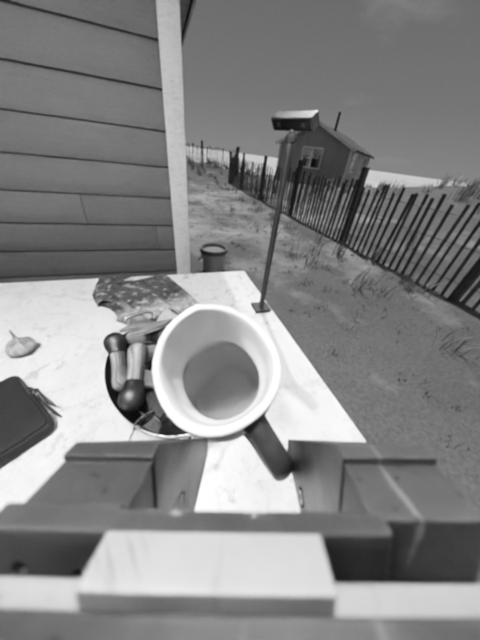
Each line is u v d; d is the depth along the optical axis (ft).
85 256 3.568
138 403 1.427
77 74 2.474
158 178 3.259
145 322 1.945
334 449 0.215
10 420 1.318
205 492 1.224
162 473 0.220
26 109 2.491
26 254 3.309
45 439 1.349
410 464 0.195
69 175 2.936
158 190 3.338
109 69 2.507
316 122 1.599
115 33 2.384
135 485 0.177
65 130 2.689
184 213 3.609
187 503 0.311
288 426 1.577
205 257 8.402
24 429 1.294
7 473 1.197
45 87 2.450
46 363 1.786
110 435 1.406
